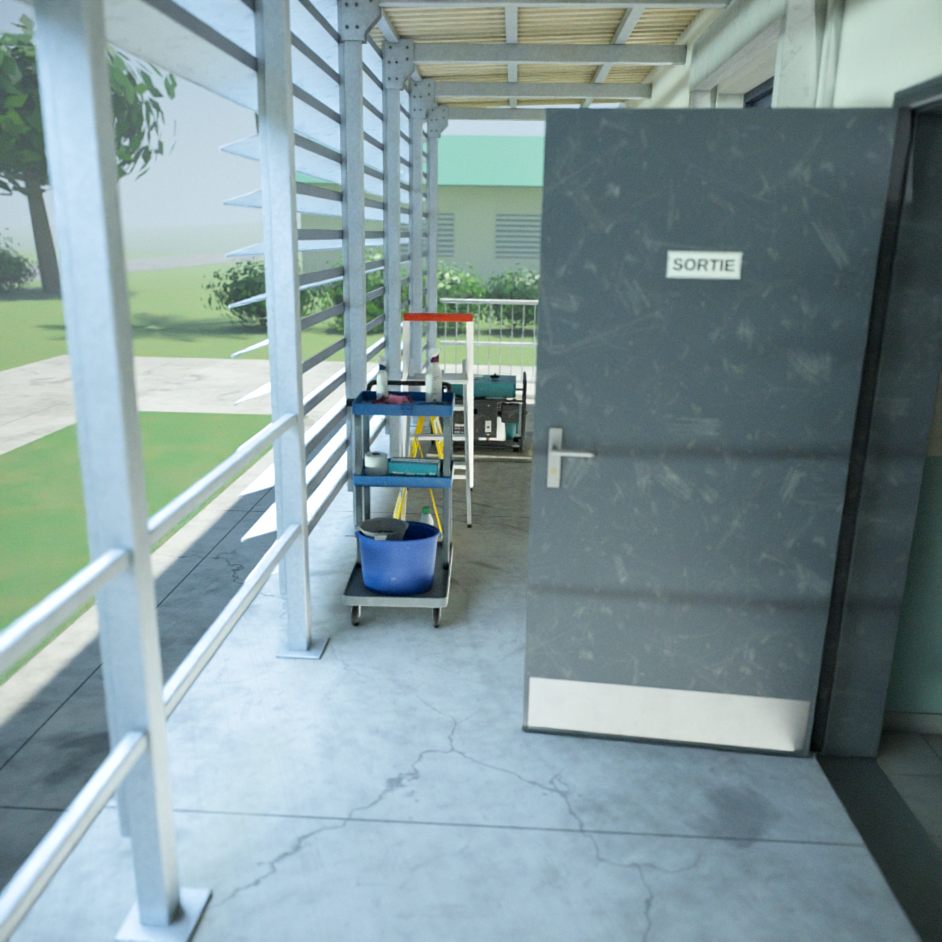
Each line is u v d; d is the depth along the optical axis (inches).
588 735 117.50
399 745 115.46
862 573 107.84
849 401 101.13
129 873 91.73
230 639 144.54
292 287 124.63
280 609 156.32
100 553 75.00
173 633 148.06
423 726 120.01
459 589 166.46
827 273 97.82
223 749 113.90
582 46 219.45
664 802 104.74
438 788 106.65
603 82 295.51
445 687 130.42
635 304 101.73
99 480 72.36
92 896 88.48
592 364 104.29
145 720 78.30
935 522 112.39
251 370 427.45
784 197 96.39
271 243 123.92
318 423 187.48
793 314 99.49
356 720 121.20
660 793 106.42
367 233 208.84
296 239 124.86
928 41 88.62
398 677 133.12
